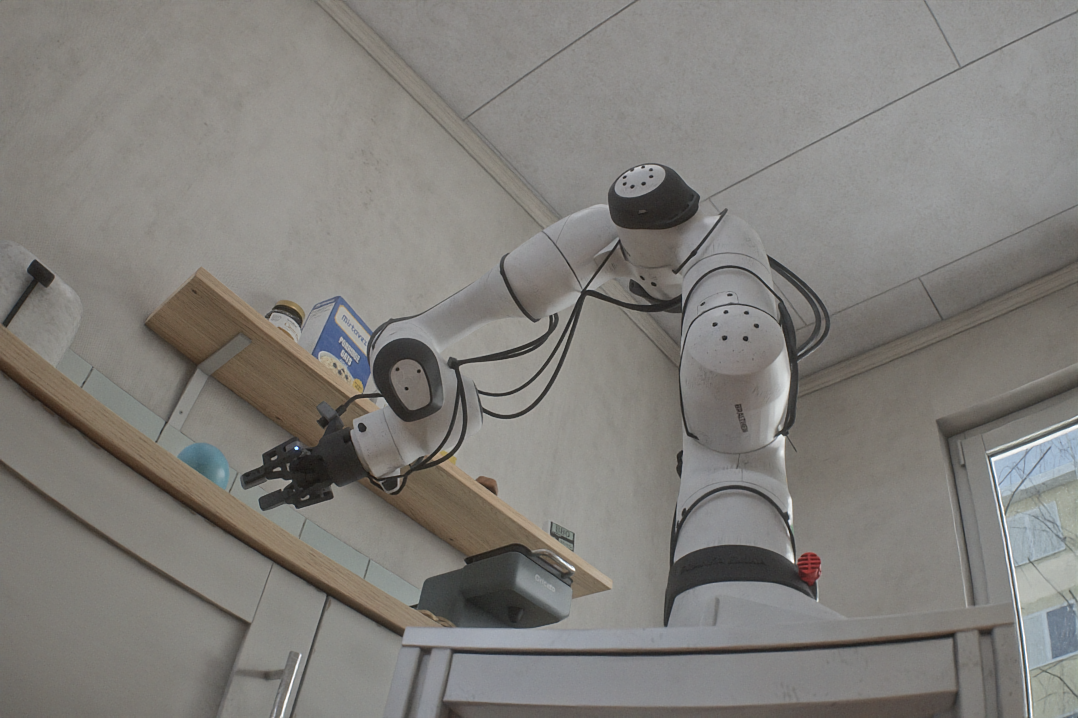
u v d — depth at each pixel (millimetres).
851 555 2235
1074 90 1822
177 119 1467
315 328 1446
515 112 2180
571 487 2028
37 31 1241
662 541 2263
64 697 551
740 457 807
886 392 2512
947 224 2220
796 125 2080
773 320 771
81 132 1275
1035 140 1962
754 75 1996
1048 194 2074
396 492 1171
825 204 2246
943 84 1910
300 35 1851
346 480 1107
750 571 648
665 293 1089
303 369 1287
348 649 794
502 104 2167
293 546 777
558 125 2193
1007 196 2110
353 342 1492
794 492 2525
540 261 1087
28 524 589
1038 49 1769
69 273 1179
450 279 1964
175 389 1273
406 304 1806
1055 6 1668
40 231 1155
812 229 2316
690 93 2064
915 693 411
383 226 1842
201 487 721
